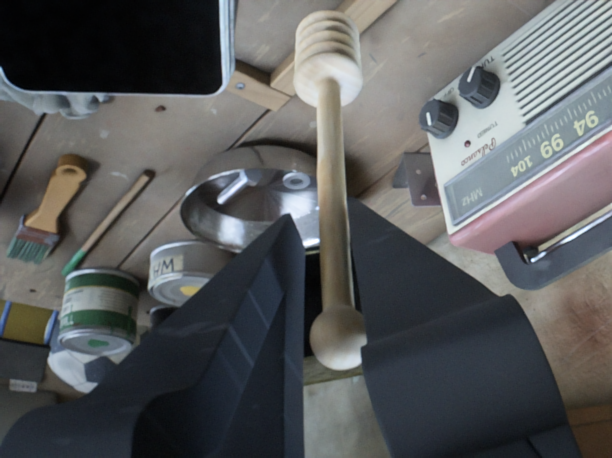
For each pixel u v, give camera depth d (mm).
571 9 406
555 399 57
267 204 509
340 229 120
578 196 395
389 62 434
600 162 366
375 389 54
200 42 207
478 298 76
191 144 432
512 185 375
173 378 66
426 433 54
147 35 195
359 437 655
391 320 74
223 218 499
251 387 91
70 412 51
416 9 401
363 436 652
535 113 391
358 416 669
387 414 53
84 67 195
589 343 537
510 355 58
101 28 185
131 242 509
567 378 535
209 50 212
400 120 492
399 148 523
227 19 207
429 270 86
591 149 359
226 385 72
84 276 512
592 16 391
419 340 60
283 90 402
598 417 435
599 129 352
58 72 192
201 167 437
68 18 176
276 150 445
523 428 56
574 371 534
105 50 193
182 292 541
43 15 171
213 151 447
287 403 91
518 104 402
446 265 86
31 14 169
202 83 223
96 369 871
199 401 64
